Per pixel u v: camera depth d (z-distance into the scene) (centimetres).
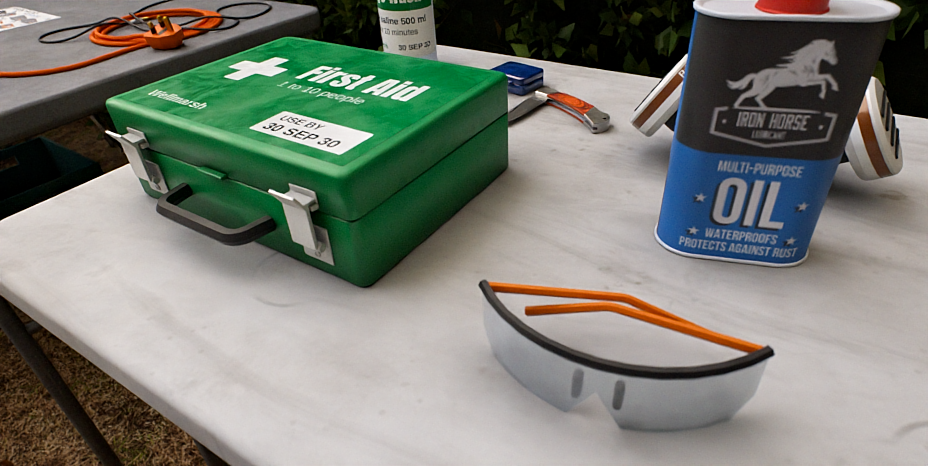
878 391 29.3
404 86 44.3
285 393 31.0
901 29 80.9
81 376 130.5
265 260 41.2
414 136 37.4
